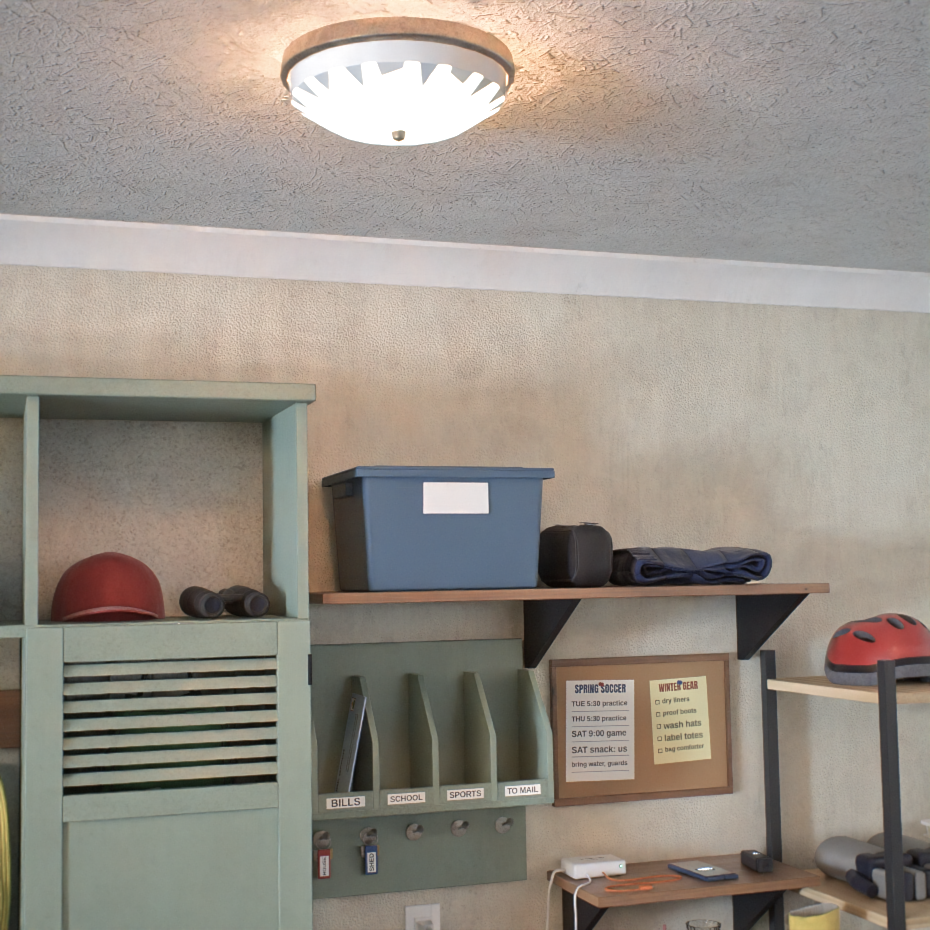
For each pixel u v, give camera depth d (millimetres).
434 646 2690
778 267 2964
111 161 2169
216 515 2583
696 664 2882
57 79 1812
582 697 2795
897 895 2479
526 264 2805
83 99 1889
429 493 2435
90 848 2154
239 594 2388
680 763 2853
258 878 2232
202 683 2228
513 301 2826
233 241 2609
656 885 2604
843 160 2229
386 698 2652
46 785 2135
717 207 2503
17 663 2442
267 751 2252
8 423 2478
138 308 2586
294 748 2260
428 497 2434
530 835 2748
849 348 3073
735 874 2650
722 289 2964
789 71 1828
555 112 1974
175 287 2611
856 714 3005
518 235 2685
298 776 2259
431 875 2653
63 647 2160
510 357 2815
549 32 1683
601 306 2888
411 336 2751
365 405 2710
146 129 2019
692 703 2871
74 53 1724
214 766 2228
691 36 1703
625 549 2636
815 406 3033
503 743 2719
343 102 1698
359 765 2572
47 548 2483
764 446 2985
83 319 2552
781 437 3000
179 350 2604
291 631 2274
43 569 2478
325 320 2698
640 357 2908
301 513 2315
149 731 2279
